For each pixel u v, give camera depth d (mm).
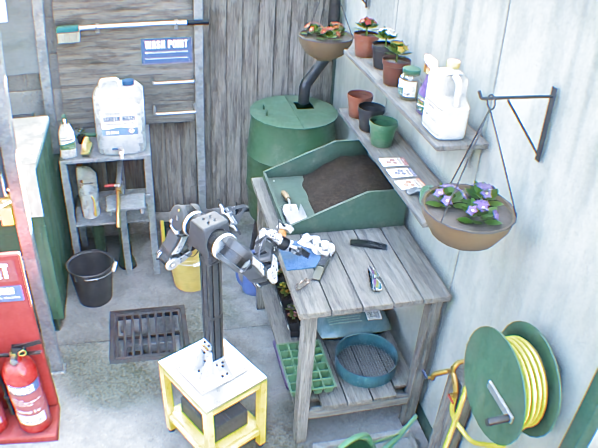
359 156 3360
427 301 2544
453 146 2164
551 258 1899
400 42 2569
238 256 2168
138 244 4246
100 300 3644
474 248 1888
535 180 1954
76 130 3758
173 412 2847
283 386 3226
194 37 3617
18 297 2559
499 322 2242
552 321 1912
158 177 4179
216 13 3678
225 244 2234
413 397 2919
